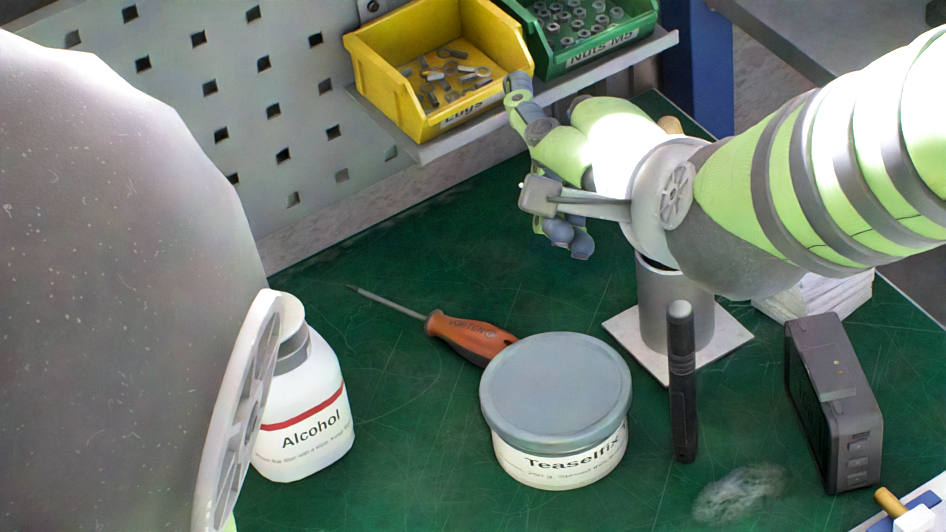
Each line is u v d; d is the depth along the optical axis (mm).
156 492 294
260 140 1258
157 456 291
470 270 1303
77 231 280
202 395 296
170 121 310
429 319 1244
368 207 1416
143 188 292
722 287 907
